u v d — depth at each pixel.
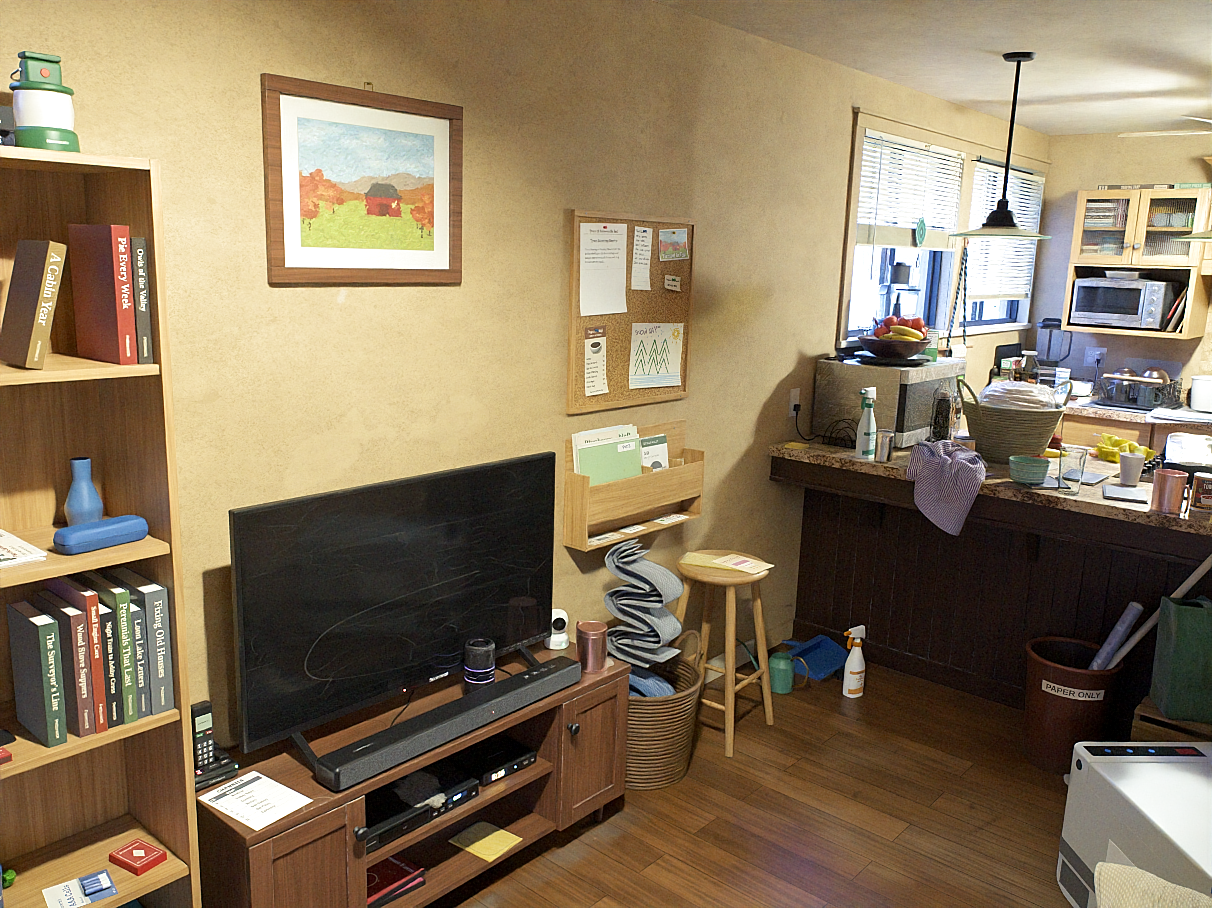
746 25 3.351
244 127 2.141
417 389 2.609
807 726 3.580
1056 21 3.154
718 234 3.517
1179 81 4.081
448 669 2.593
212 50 2.063
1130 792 2.399
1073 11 3.024
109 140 1.938
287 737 2.247
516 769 2.644
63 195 1.879
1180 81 4.080
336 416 2.432
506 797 2.853
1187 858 2.148
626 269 3.156
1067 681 3.205
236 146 2.134
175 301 2.087
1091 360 5.887
